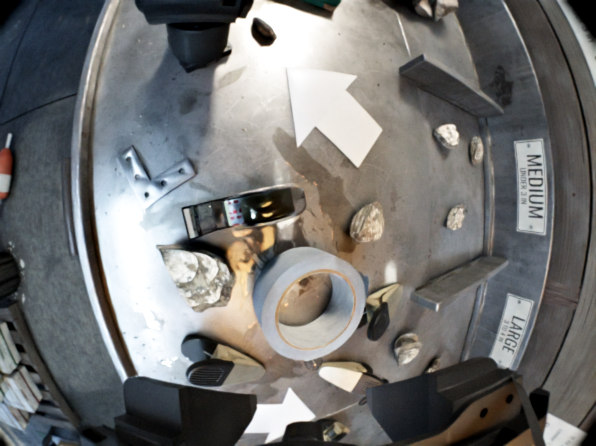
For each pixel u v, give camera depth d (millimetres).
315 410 280
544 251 275
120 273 179
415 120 280
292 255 213
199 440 59
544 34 147
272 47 202
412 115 278
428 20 285
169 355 202
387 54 254
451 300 272
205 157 197
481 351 417
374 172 262
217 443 67
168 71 170
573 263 222
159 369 199
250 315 229
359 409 316
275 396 253
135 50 152
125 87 157
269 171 219
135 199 178
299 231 236
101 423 858
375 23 242
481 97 276
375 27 243
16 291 632
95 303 156
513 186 339
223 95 194
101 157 160
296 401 263
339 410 298
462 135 353
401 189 280
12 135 532
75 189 140
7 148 488
